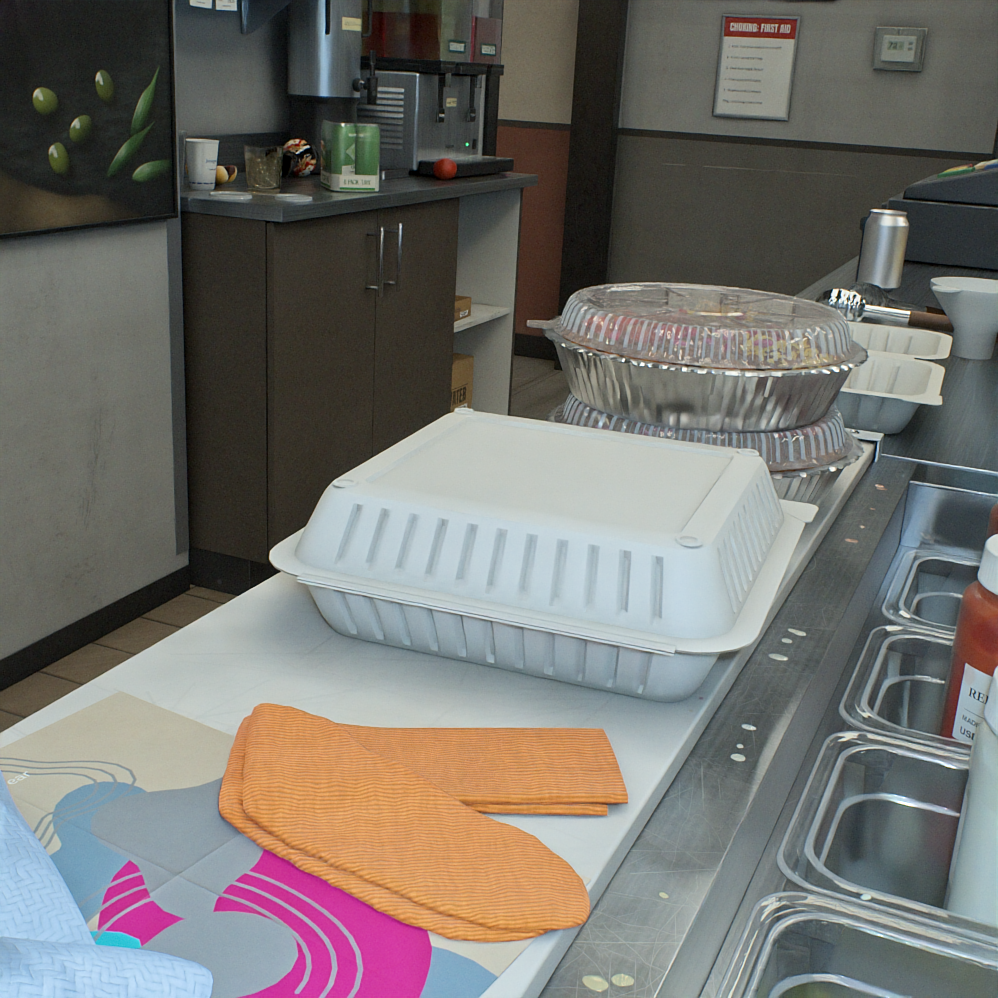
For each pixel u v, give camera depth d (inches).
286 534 116.34
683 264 208.83
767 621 27.66
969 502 38.68
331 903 17.08
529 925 16.55
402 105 139.80
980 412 48.29
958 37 183.48
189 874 17.52
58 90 91.98
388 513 23.73
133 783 19.62
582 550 22.50
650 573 22.11
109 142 97.73
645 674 22.80
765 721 23.87
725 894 20.33
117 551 108.60
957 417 47.34
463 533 23.20
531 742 20.99
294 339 111.79
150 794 19.36
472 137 152.81
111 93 96.99
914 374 48.13
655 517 23.72
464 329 161.66
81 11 92.68
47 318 96.19
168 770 20.03
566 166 212.43
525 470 26.09
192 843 18.21
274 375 109.88
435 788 19.19
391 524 23.63
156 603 114.67
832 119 193.43
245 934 16.38
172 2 101.13
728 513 24.03
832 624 28.37
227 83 130.12
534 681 23.67
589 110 201.81
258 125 136.24
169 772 19.98
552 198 214.93
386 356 127.96
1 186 88.69
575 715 22.50
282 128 140.39
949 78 185.39
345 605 24.47
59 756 20.25
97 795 19.25
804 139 195.87
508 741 20.98
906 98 188.45
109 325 102.67
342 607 24.46
